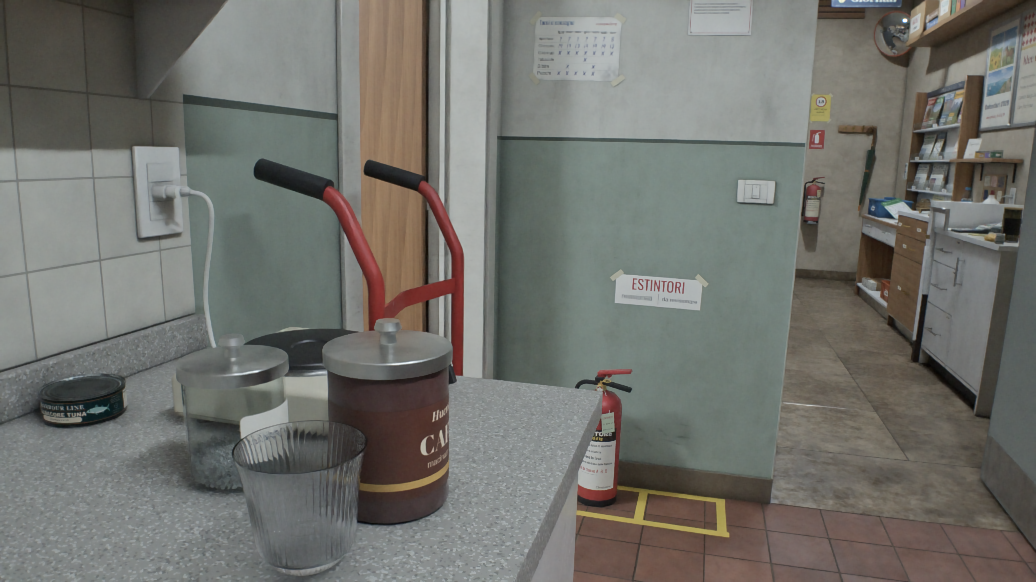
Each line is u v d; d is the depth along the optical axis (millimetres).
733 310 2310
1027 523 2133
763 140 2188
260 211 1122
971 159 4478
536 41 2319
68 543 472
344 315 1407
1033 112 3977
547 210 2417
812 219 7115
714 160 2239
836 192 7162
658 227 2327
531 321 2508
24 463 593
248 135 1076
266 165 980
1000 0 4169
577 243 2410
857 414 3284
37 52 704
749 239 2255
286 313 1217
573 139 2348
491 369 2452
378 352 512
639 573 1967
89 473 581
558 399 807
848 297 6323
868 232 6090
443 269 2343
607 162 2332
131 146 843
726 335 2332
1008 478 2316
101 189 803
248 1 1045
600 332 2447
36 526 492
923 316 4151
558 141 2363
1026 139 4073
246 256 1095
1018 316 2362
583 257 2414
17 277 704
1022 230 2380
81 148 771
